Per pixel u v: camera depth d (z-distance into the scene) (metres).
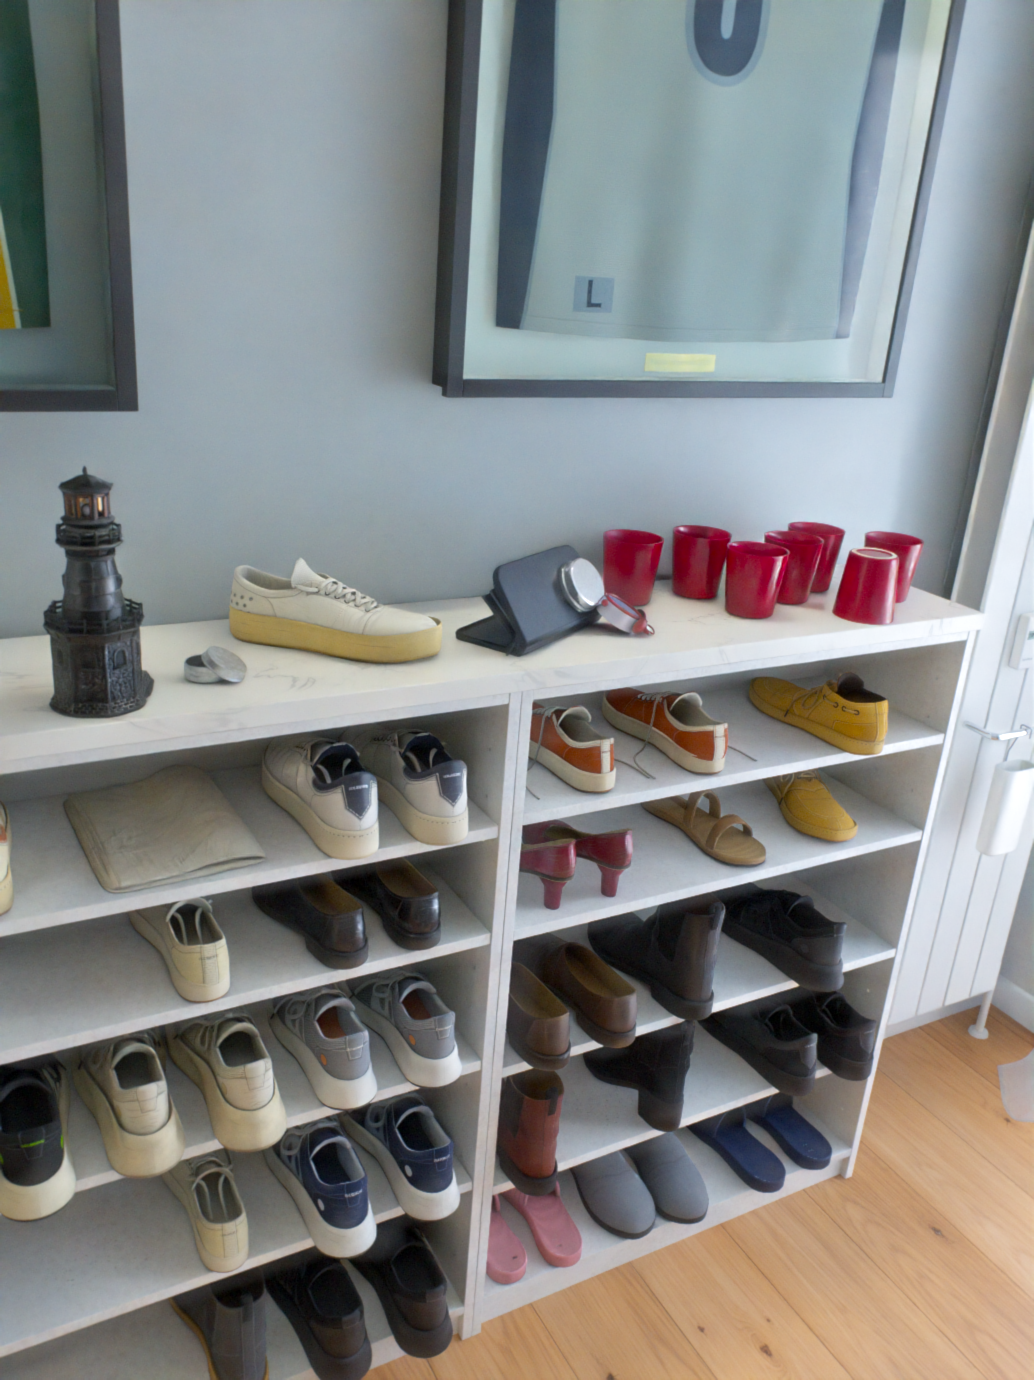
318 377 1.405
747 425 1.744
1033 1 1.716
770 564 1.566
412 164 1.368
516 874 1.465
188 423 1.351
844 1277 1.904
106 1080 1.380
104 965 1.364
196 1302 1.633
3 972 1.339
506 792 1.410
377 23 1.294
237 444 1.387
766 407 1.749
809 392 1.698
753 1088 1.893
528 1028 1.581
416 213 1.391
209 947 1.290
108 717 1.145
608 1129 1.783
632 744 1.662
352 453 1.461
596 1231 1.869
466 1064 1.546
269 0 1.235
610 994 1.706
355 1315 1.561
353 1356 1.585
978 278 1.860
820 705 1.718
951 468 1.987
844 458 1.861
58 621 1.139
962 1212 2.053
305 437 1.424
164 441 1.346
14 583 1.323
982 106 1.741
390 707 1.281
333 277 1.371
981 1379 1.746
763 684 1.841
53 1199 1.264
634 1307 1.822
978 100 1.733
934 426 1.931
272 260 1.331
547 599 1.445
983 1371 1.759
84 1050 1.454
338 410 1.432
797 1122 2.099
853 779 1.969
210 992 1.301
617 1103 1.838
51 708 1.156
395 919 1.438
